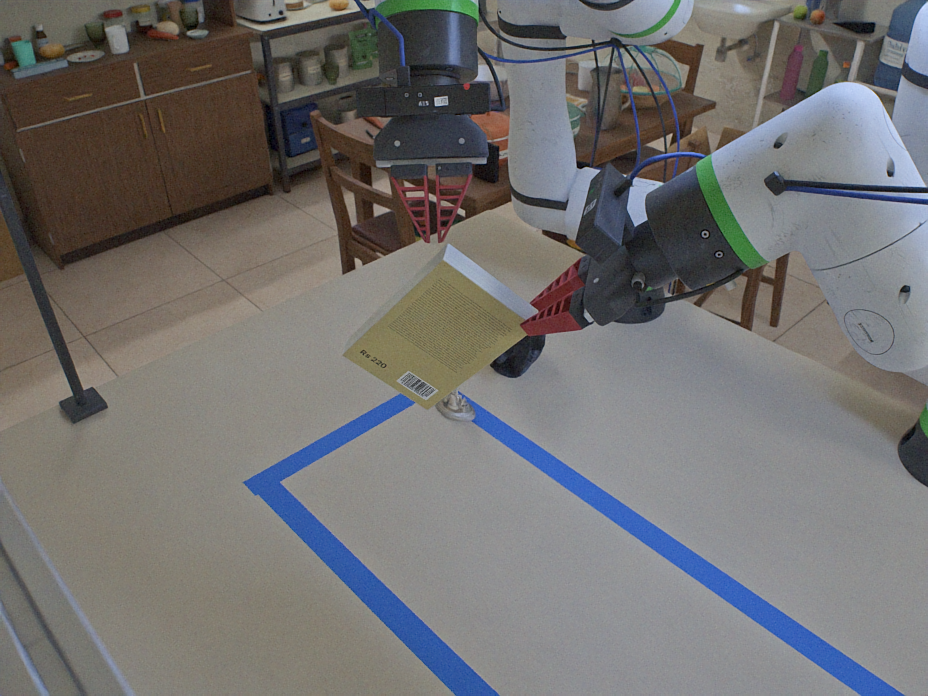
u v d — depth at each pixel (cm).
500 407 125.0
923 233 55.9
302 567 99.6
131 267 335.5
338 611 94.3
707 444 117.8
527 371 132.5
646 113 273.6
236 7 360.8
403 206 224.8
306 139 400.0
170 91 332.0
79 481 111.8
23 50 297.0
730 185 59.6
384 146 76.1
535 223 143.8
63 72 296.8
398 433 120.1
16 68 293.5
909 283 56.4
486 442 118.4
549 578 98.2
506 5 112.7
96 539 103.1
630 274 66.7
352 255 265.2
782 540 102.7
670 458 115.4
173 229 363.8
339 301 150.4
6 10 307.8
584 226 63.6
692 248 62.2
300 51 411.7
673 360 134.8
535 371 132.5
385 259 163.4
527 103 124.9
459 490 110.5
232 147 362.8
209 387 129.3
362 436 119.6
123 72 312.8
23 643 22.9
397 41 72.3
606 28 99.7
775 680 86.4
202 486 111.1
